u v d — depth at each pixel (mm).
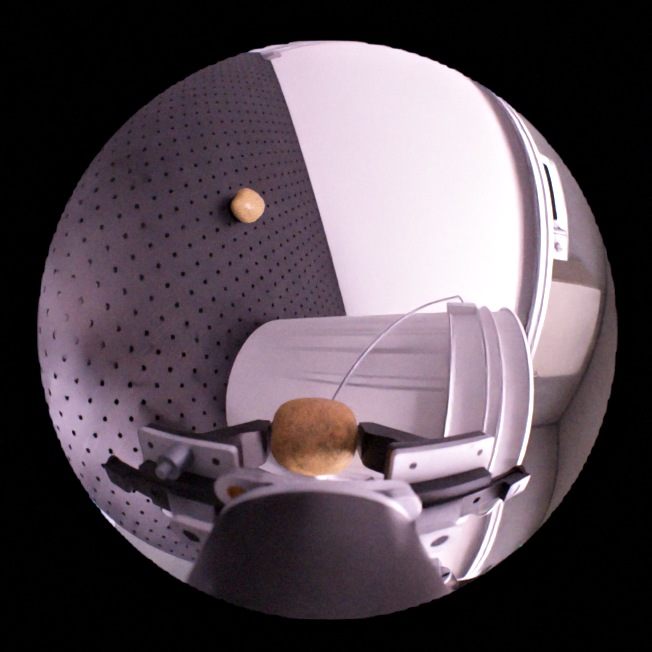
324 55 242
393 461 74
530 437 1605
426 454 73
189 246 260
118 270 172
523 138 211
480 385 195
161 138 168
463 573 281
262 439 123
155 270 216
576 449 842
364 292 651
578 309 687
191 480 65
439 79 220
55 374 95
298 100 372
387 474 78
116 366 178
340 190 503
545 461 1294
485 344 206
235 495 55
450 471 74
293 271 465
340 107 367
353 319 332
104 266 155
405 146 389
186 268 255
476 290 527
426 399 212
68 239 96
